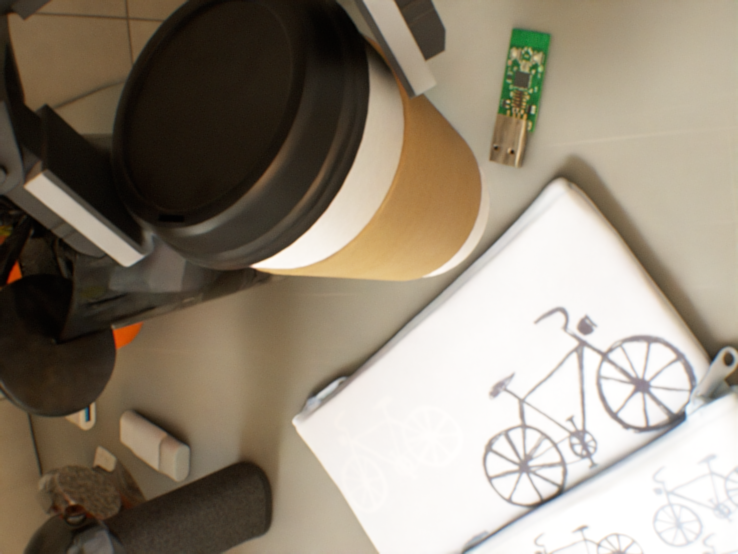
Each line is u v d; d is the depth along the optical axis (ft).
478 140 0.960
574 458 0.927
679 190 0.810
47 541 1.008
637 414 0.856
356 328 1.138
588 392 0.892
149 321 1.467
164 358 1.456
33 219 0.906
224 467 1.319
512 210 0.947
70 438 1.765
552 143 0.897
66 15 1.985
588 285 0.868
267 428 1.301
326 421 1.150
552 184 0.875
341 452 1.148
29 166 0.489
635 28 0.807
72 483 1.540
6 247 0.876
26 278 0.861
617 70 0.830
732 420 0.747
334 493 1.227
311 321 1.193
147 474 1.571
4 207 0.881
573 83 0.867
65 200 0.505
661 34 0.790
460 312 0.973
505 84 0.917
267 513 1.316
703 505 0.788
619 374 0.863
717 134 0.772
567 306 0.886
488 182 0.961
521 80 0.899
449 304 0.980
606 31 0.829
